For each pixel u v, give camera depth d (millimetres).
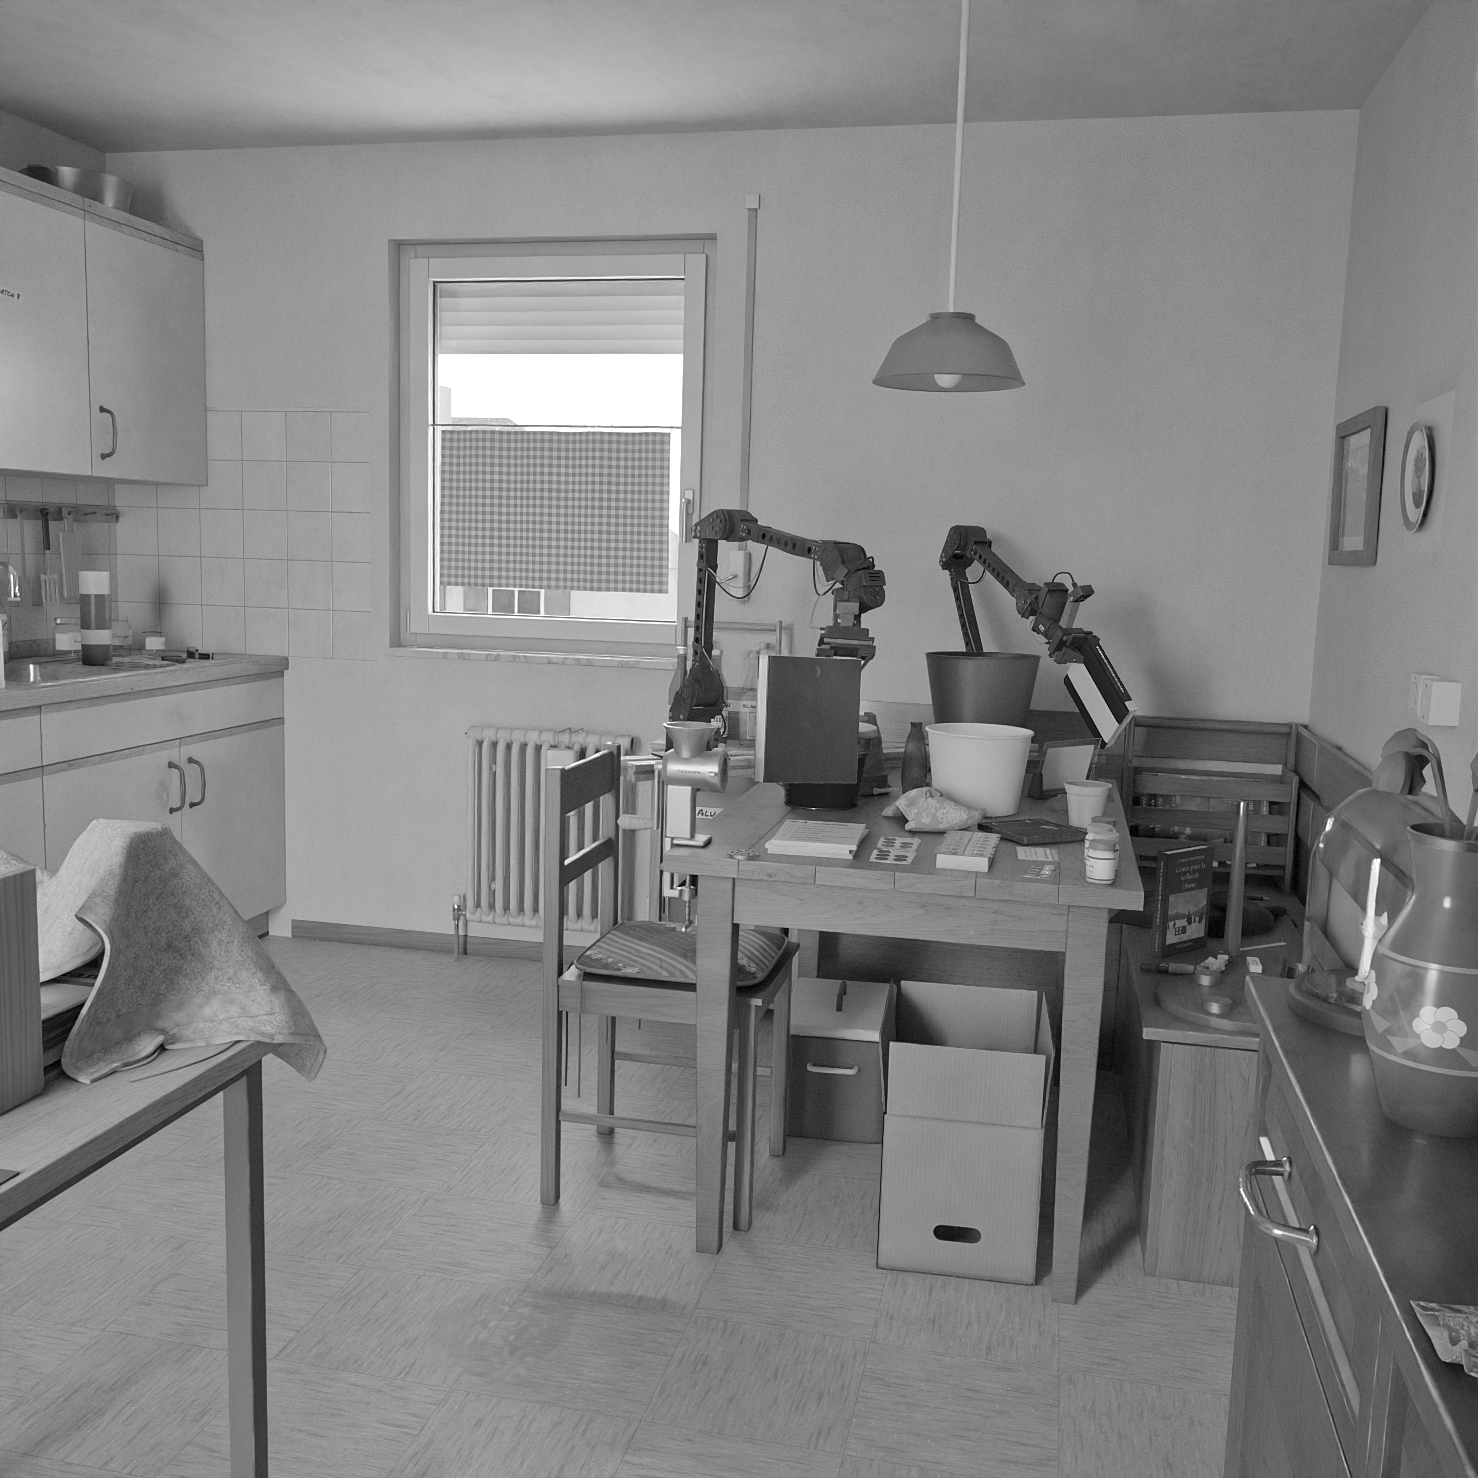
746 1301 2431
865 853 2502
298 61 3465
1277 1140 1243
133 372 4039
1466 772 2299
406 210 4173
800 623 4067
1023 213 3795
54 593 4255
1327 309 3661
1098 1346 2324
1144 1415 2140
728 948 2497
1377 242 3282
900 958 3662
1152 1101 2601
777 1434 2068
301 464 4347
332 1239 2603
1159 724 3654
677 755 2508
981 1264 2516
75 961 1456
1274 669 3798
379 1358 2230
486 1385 2167
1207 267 3712
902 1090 2496
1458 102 2642
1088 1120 2399
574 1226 2680
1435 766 994
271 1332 2293
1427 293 2789
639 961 2724
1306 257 3656
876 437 3954
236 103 3818
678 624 4199
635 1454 2013
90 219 3823
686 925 2554
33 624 4175
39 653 4183
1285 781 3627
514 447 4272
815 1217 2745
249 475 4390
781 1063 2986
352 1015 3826
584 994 2693
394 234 4191
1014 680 3223
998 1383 2212
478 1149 3007
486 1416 2090
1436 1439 677
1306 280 3663
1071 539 3872
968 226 3831
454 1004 3942
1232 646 3815
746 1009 2620
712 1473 1976
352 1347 2258
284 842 4512
